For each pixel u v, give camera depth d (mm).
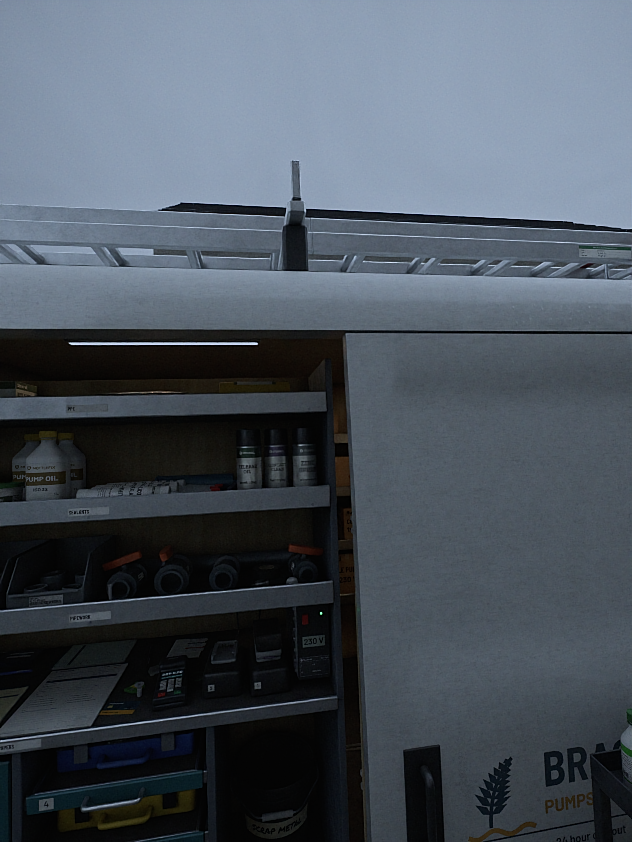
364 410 966
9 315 879
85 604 998
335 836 1173
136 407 1036
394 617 927
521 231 1465
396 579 936
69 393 1332
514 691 952
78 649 1397
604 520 1034
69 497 1107
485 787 927
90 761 1076
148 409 1040
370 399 972
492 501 994
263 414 1114
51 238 1197
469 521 981
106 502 1015
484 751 931
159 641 1447
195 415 1059
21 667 1306
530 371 1042
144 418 1101
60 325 889
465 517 981
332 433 1114
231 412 1070
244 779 1405
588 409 1062
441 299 1039
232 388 1223
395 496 953
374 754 893
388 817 892
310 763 1400
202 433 1389
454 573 964
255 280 988
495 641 964
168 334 964
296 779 1453
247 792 1276
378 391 977
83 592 1029
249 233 1284
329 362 1122
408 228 1401
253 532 1399
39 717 1047
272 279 997
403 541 949
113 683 1186
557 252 1443
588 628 1001
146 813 1069
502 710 944
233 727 1509
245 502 1065
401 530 949
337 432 2516
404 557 946
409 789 897
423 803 900
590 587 1011
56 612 988
